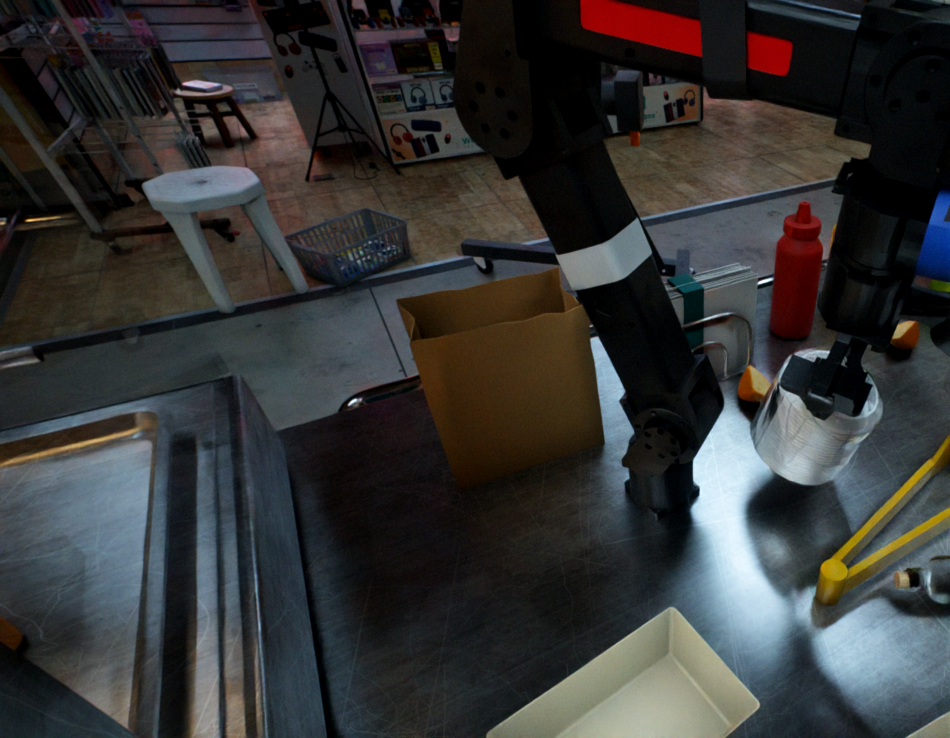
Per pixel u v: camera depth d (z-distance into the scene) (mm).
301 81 3616
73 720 199
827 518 598
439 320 585
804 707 460
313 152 3536
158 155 3784
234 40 4673
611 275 444
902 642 502
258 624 382
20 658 188
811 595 533
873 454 668
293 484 608
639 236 464
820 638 502
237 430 511
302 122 3720
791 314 802
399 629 496
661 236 3191
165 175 2396
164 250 2889
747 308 724
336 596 516
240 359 2283
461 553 553
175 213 2275
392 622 500
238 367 2246
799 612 520
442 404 546
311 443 652
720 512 599
